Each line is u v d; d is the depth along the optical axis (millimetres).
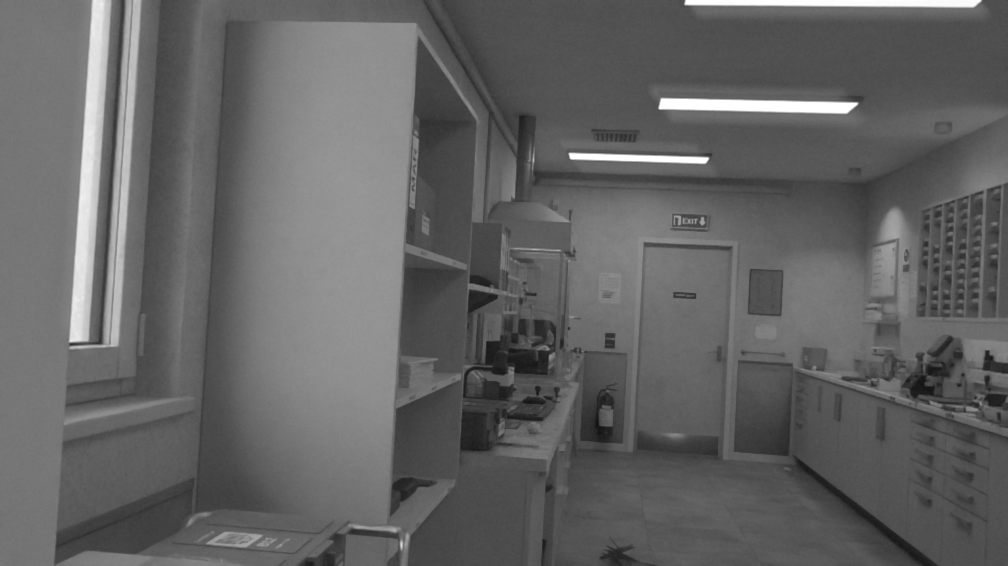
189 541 1246
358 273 1655
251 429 1672
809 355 7582
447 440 2413
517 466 2423
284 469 1661
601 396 7916
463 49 4067
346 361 1652
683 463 7544
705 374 7979
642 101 5258
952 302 5098
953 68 4262
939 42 3890
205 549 1216
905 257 6713
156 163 1608
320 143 1673
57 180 223
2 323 206
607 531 5049
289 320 1669
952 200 5172
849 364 7764
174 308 1594
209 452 1681
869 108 5128
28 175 212
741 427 7864
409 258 1922
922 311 5609
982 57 4068
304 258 1670
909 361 6332
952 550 4193
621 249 8058
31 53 211
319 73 1678
